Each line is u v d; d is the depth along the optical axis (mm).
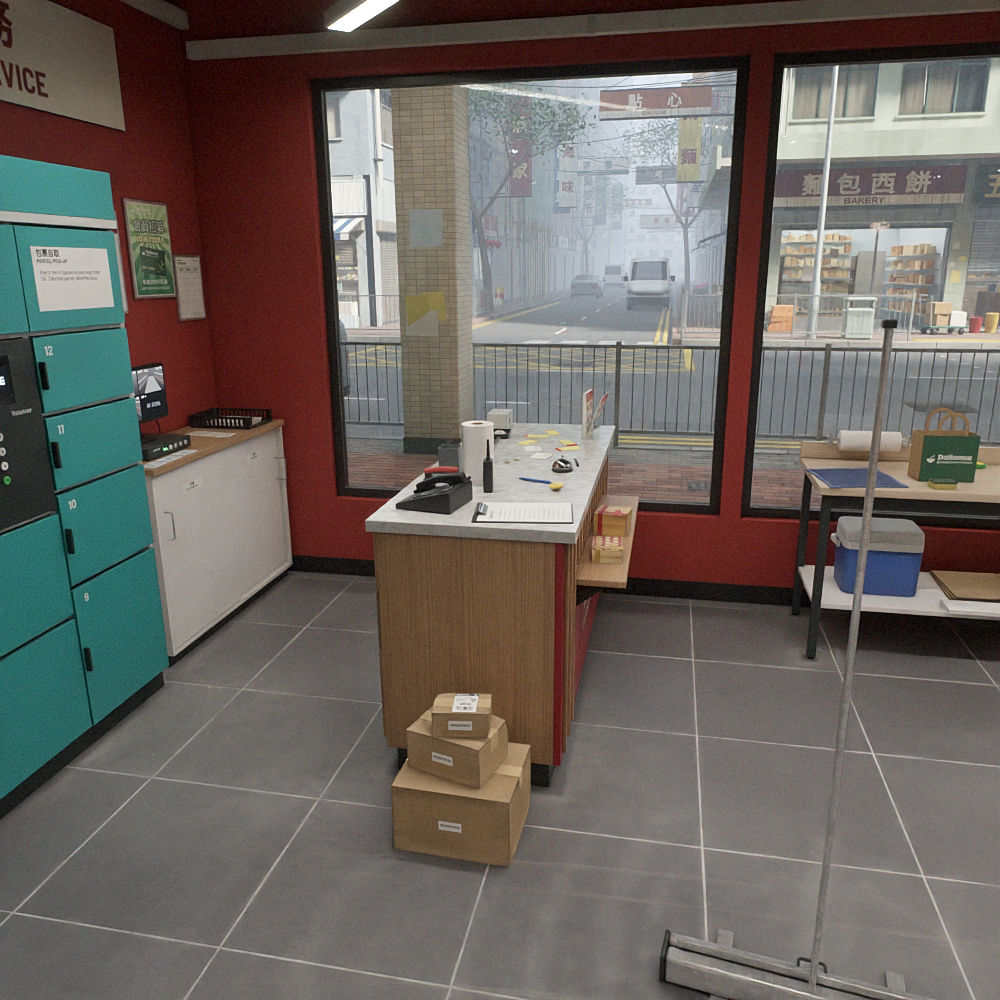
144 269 3799
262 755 2895
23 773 2592
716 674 3454
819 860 2366
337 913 2181
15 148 3043
